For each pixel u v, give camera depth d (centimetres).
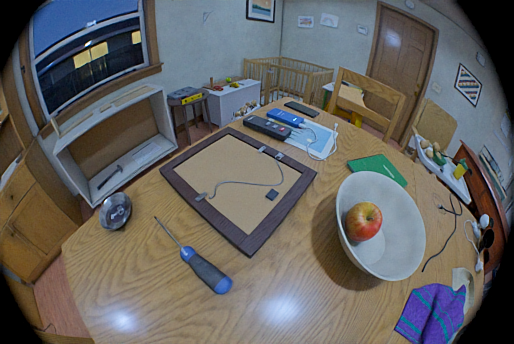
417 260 15.9
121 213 30.1
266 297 22.2
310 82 163.1
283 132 50.5
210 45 157.1
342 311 19.0
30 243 35.0
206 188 36.1
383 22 114.9
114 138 126.1
